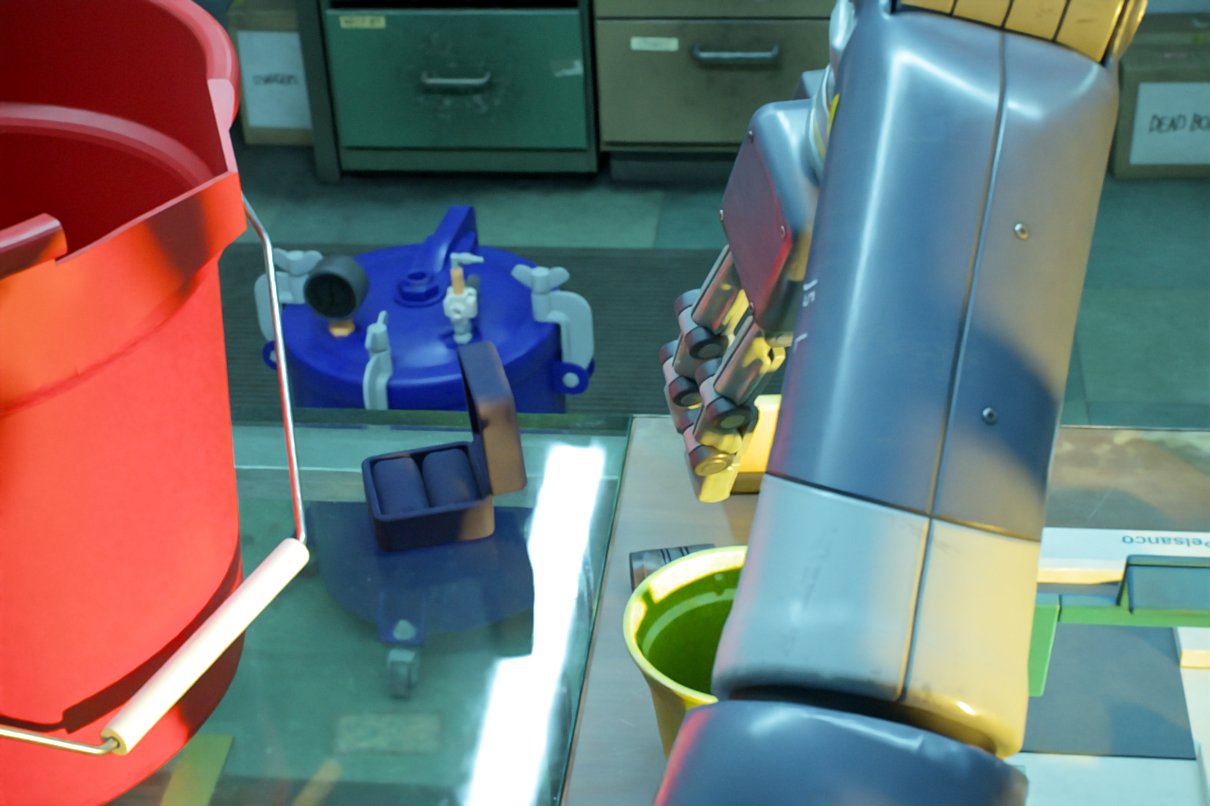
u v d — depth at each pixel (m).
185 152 0.847
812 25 3.075
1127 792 0.791
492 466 0.946
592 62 3.201
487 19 3.141
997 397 0.471
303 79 3.419
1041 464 0.479
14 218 0.916
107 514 0.751
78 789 0.805
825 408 0.476
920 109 0.493
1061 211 0.491
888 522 0.458
